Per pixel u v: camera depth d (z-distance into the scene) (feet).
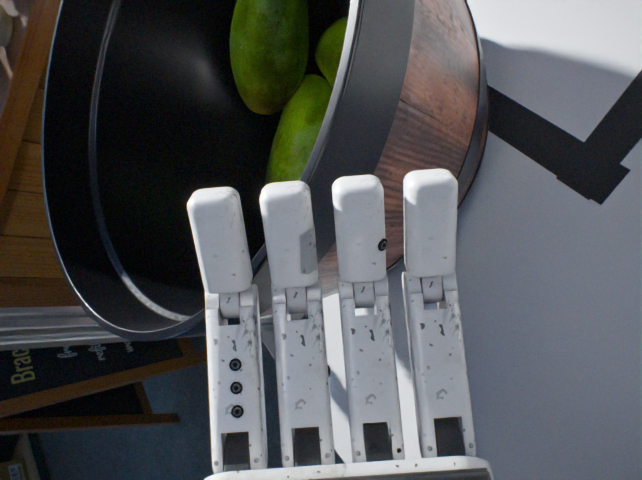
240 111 1.539
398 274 1.373
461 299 1.246
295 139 1.312
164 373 5.437
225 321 0.534
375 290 0.505
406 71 0.697
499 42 1.228
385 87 0.657
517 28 1.201
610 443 1.011
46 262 3.274
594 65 1.082
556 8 1.144
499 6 1.235
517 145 1.179
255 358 0.500
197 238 0.474
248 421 0.488
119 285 1.124
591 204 1.066
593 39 1.087
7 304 3.302
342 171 0.658
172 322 0.971
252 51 1.236
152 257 1.239
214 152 1.508
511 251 1.172
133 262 1.197
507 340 1.163
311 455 0.483
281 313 0.501
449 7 0.805
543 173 1.136
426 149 0.808
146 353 5.518
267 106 1.389
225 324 0.533
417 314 0.496
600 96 1.069
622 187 1.030
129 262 1.191
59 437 8.861
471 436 0.479
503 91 1.213
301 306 0.509
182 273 1.226
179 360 5.577
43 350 5.125
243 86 1.342
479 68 0.960
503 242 1.186
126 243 1.237
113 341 1.247
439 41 0.769
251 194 1.528
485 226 1.218
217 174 1.500
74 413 5.461
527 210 1.154
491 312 1.193
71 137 1.289
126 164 1.355
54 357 5.115
